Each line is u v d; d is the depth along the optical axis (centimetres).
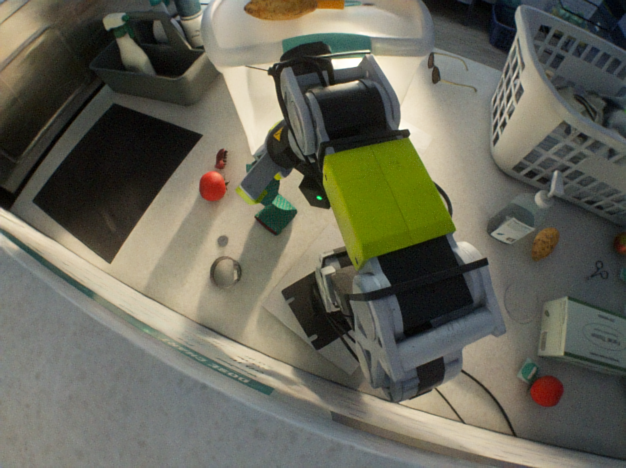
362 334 20.1
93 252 58.3
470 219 60.1
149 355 14.4
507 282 54.4
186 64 73.9
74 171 67.3
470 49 245.4
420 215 17.7
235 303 54.1
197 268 56.8
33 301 15.4
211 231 59.8
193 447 12.6
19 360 13.9
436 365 18.7
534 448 31.6
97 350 14.4
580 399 44.1
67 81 68.7
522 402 45.1
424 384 19.0
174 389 13.7
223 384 15.1
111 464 12.0
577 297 52.4
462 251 16.8
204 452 12.5
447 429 31.5
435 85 76.6
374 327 15.7
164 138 70.0
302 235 59.2
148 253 58.1
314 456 12.5
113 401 13.3
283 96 25.7
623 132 50.1
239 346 46.5
